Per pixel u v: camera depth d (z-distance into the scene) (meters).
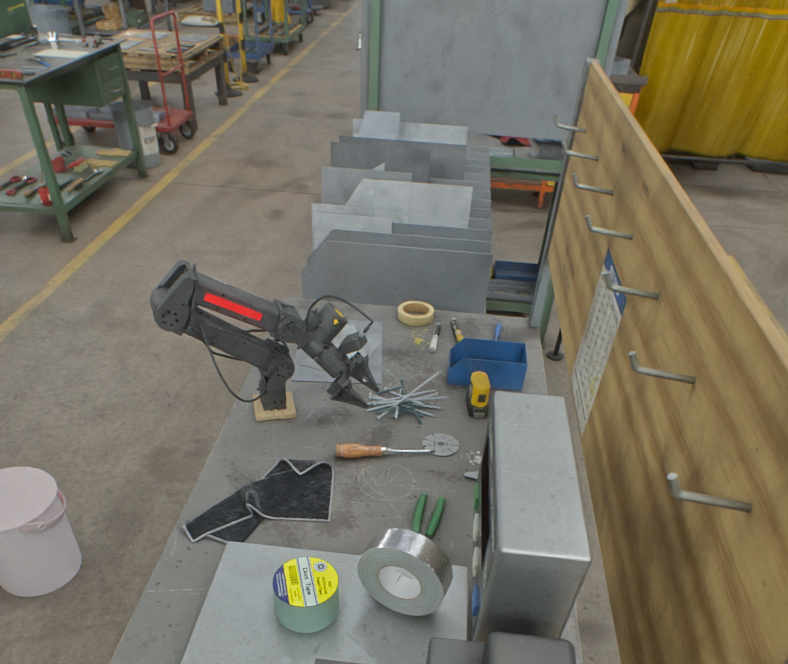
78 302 3.694
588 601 2.271
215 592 1.017
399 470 1.363
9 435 2.810
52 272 3.954
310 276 1.999
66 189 4.413
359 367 1.474
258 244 4.374
